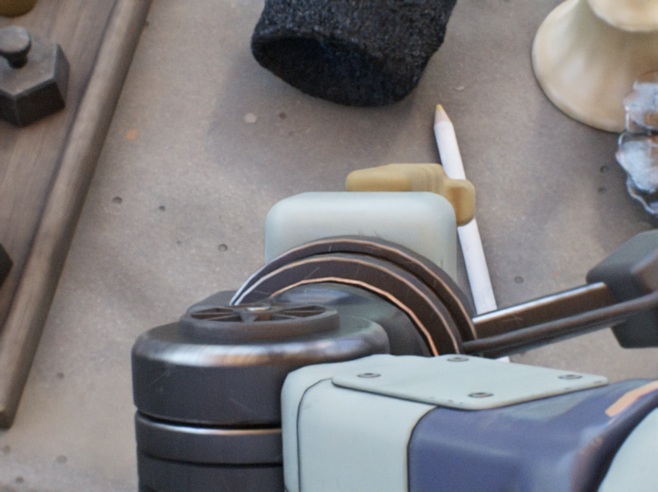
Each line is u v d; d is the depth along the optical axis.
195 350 0.322
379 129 0.780
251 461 0.320
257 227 0.753
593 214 0.756
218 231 0.752
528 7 0.817
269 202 0.760
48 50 0.767
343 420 0.291
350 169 0.769
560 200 0.760
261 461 0.320
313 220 0.444
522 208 0.758
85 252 0.747
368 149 0.774
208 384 0.320
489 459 0.264
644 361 0.718
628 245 0.442
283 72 0.776
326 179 0.766
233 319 0.338
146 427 0.332
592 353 0.720
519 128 0.780
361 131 0.779
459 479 0.269
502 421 0.267
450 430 0.272
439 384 0.291
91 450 0.698
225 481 0.321
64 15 0.805
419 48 0.757
